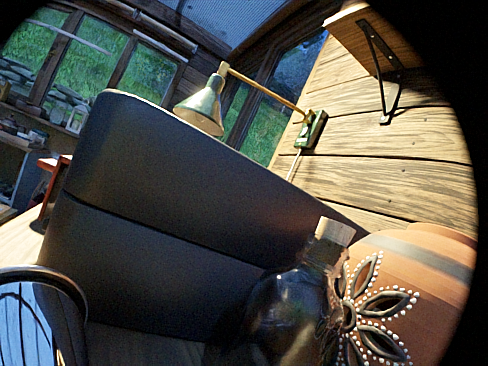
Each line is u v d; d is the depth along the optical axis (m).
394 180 0.416
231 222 0.133
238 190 0.130
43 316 0.059
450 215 0.310
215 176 0.123
